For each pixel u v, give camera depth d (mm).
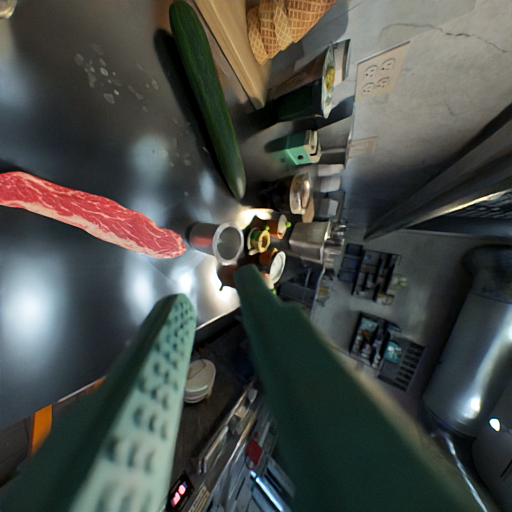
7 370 98
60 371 121
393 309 2442
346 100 464
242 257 330
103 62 104
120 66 112
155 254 161
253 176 297
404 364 2383
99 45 101
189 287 223
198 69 138
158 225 165
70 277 116
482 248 1801
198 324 256
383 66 356
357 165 805
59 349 118
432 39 300
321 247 473
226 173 210
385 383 2529
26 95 83
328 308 3050
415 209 876
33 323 104
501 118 424
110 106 113
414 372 2306
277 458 3154
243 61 190
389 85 396
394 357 2336
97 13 97
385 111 476
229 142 185
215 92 153
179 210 183
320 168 740
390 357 2366
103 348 145
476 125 460
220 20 153
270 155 333
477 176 471
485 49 298
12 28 75
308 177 310
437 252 2118
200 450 719
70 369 126
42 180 90
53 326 113
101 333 141
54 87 90
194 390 880
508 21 258
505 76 332
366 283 2493
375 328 2467
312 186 722
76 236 114
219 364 1242
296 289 2982
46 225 100
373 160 737
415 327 2290
